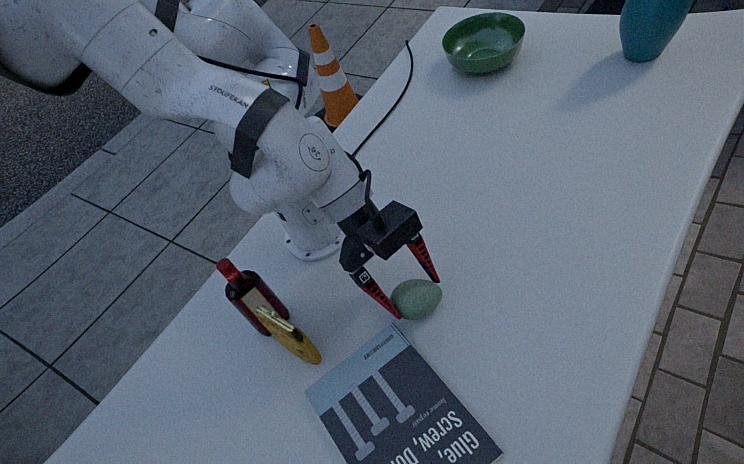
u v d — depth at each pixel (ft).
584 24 3.456
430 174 2.948
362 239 1.952
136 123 8.909
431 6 8.865
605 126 2.831
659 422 4.004
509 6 8.218
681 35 3.129
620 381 1.981
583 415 1.938
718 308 4.437
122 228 7.185
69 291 6.640
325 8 9.835
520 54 3.437
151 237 6.908
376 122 3.383
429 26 3.956
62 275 6.871
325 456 2.086
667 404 4.065
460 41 3.585
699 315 4.435
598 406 1.945
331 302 2.556
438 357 2.226
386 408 2.084
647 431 3.985
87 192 7.957
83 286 6.634
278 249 2.882
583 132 2.845
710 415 3.977
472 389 2.102
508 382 2.083
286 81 2.153
